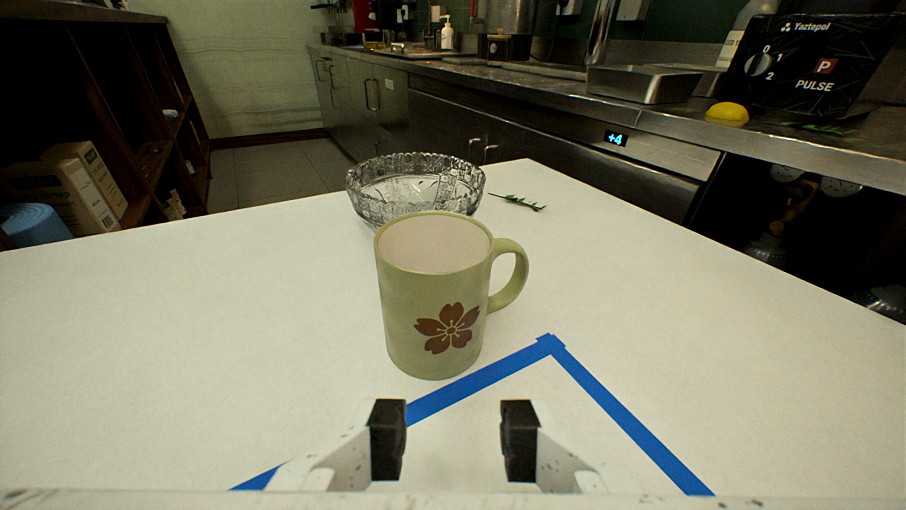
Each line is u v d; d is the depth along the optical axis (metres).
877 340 0.344
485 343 0.330
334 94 2.762
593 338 0.338
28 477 0.225
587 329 0.348
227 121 3.137
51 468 0.230
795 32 0.526
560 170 0.848
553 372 0.303
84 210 0.871
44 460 0.234
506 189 0.652
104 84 1.534
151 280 0.400
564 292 0.397
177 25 2.660
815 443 0.255
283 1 2.903
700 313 0.372
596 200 0.618
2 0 0.640
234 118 3.152
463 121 1.174
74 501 0.060
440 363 0.279
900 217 0.764
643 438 0.255
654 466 0.239
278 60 3.095
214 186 2.484
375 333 0.337
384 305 0.270
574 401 0.280
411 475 0.231
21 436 0.247
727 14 0.939
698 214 0.641
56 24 0.902
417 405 0.273
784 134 0.482
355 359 0.310
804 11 0.535
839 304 0.389
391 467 0.096
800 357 0.323
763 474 0.236
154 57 2.113
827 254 0.884
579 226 0.533
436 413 0.268
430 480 0.228
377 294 0.387
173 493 0.062
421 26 2.391
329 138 3.620
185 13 2.649
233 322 0.346
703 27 0.994
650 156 0.656
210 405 0.270
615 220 0.553
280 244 0.471
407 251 0.315
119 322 0.343
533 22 1.354
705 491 0.226
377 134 2.072
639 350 0.326
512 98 0.951
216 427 0.255
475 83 1.042
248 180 2.594
